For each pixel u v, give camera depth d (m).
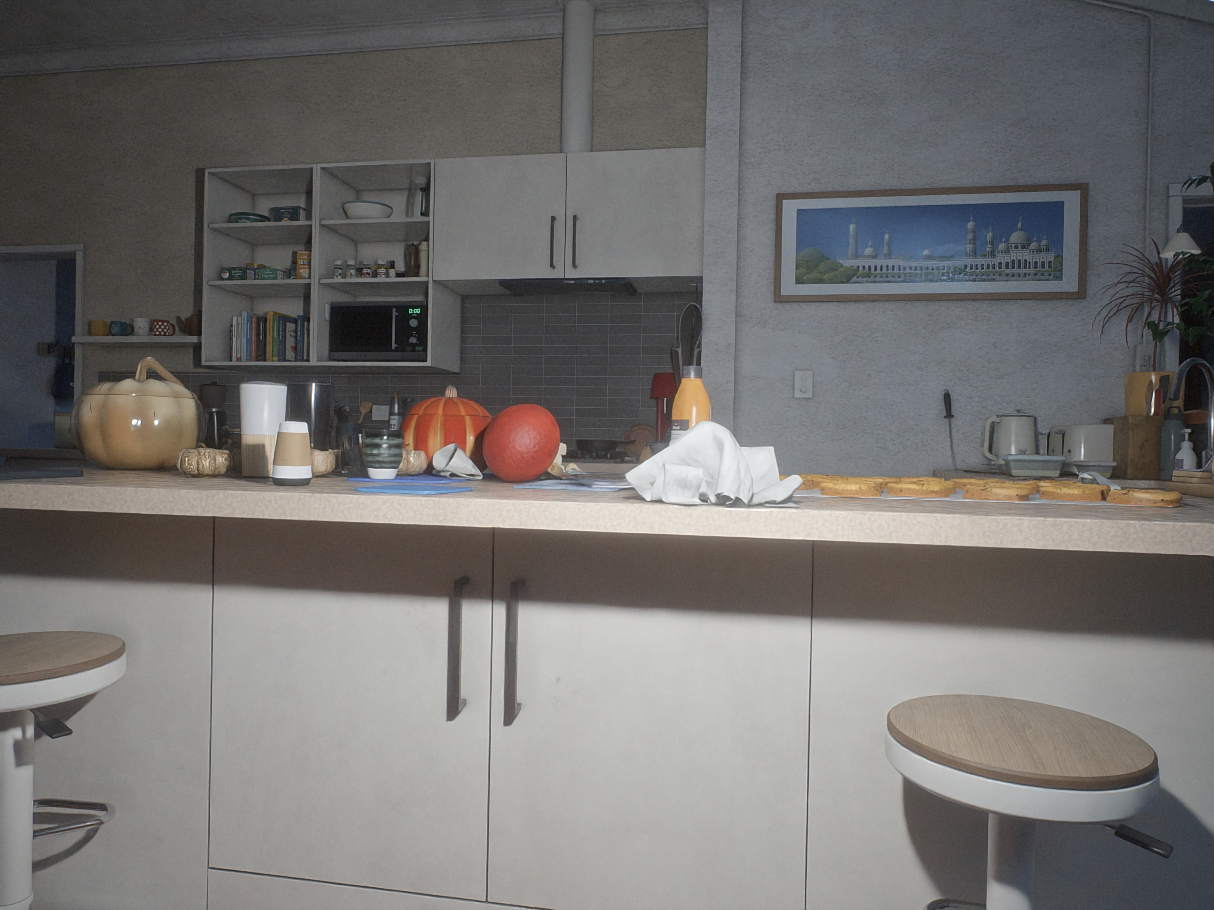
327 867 1.561
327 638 1.560
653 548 1.449
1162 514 1.148
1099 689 1.321
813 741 1.401
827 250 3.512
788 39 3.552
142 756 1.631
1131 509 1.239
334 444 4.424
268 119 4.496
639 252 3.731
